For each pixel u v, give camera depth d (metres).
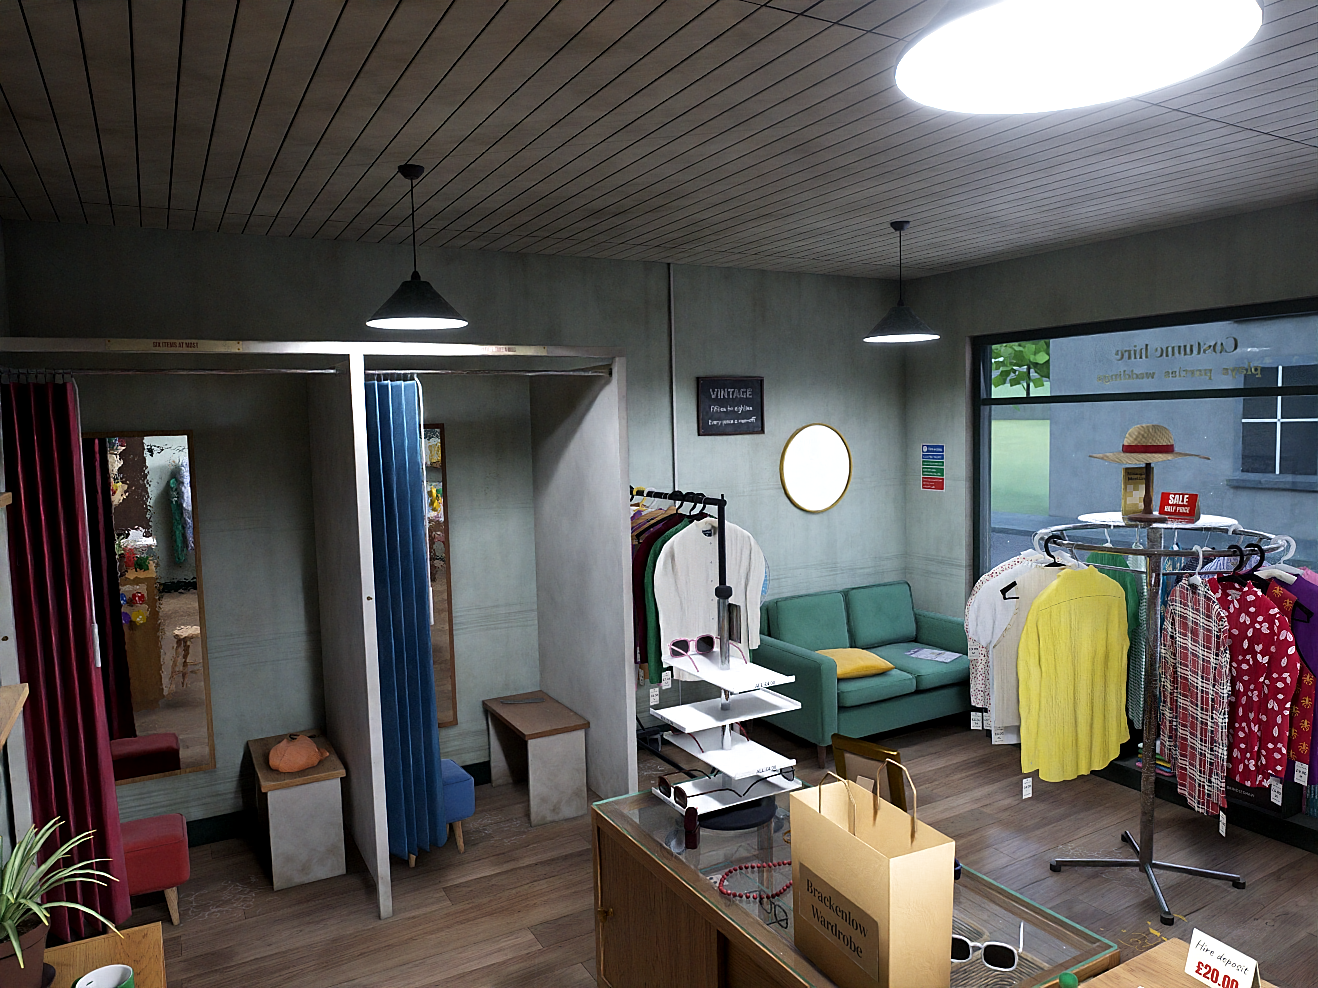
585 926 3.310
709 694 5.308
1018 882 3.534
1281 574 3.092
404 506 3.386
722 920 1.630
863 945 1.332
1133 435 3.328
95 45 1.993
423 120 2.566
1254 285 3.995
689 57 2.171
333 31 1.971
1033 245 4.715
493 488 4.595
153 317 3.818
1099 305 4.664
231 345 3.018
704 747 2.063
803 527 5.569
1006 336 5.264
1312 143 2.957
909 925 1.289
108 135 2.601
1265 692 2.887
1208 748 2.911
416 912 3.429
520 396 4.635
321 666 4.239
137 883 3.248
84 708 2.988
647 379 4.984
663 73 2.265
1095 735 3.355
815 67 2.247
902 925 1.283
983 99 1.044
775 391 5.406
